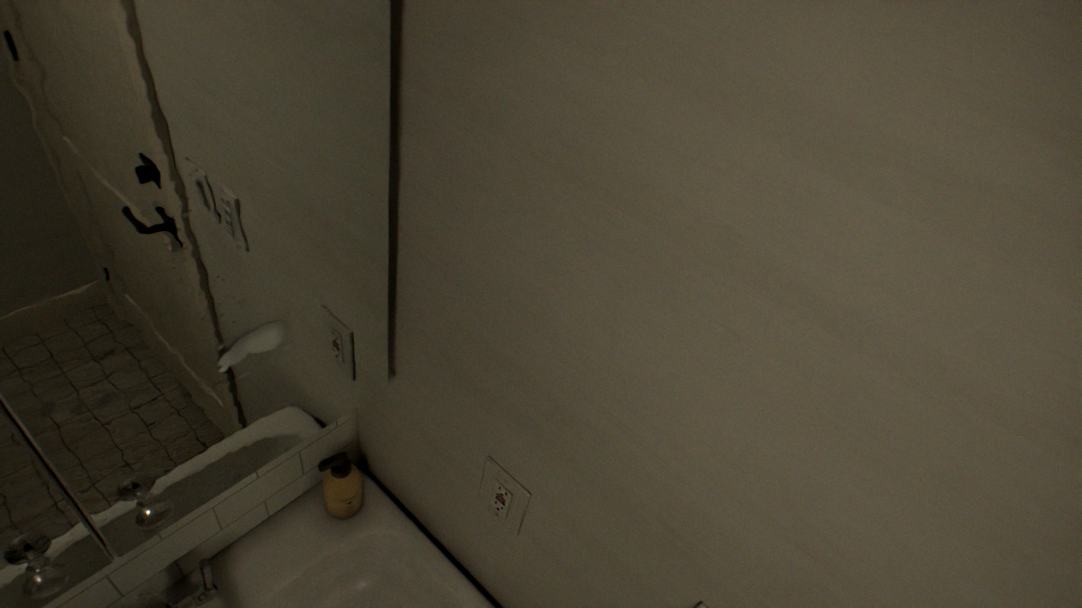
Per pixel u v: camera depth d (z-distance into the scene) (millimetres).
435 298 724
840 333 400
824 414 436
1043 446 346
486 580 1024
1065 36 265
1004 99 289
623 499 651
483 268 633
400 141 631
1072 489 346
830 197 365
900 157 330
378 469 1139
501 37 479
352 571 1081
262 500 986
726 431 507
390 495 1160
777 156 375
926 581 440
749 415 483
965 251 329
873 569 468
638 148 441
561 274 557
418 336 796
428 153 608
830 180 360
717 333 468
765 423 475
